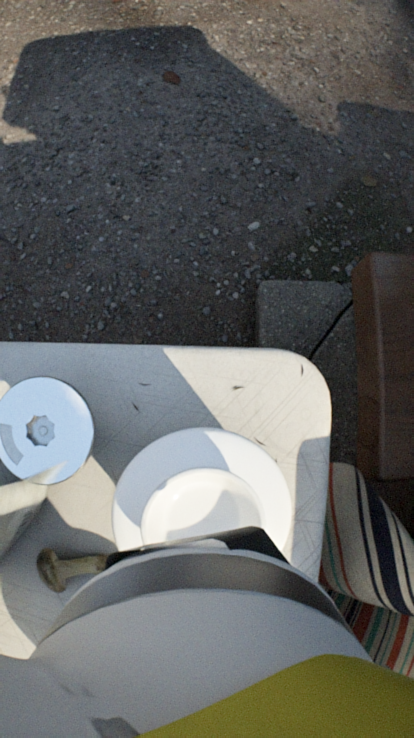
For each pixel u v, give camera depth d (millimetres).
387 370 471
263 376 310
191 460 219
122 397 317
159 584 69
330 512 403
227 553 84
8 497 232
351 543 340
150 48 1295
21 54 1360
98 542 300
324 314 991
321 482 292
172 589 66
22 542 305
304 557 283
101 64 1304
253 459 217
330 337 978
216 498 215
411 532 657
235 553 84
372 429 484
